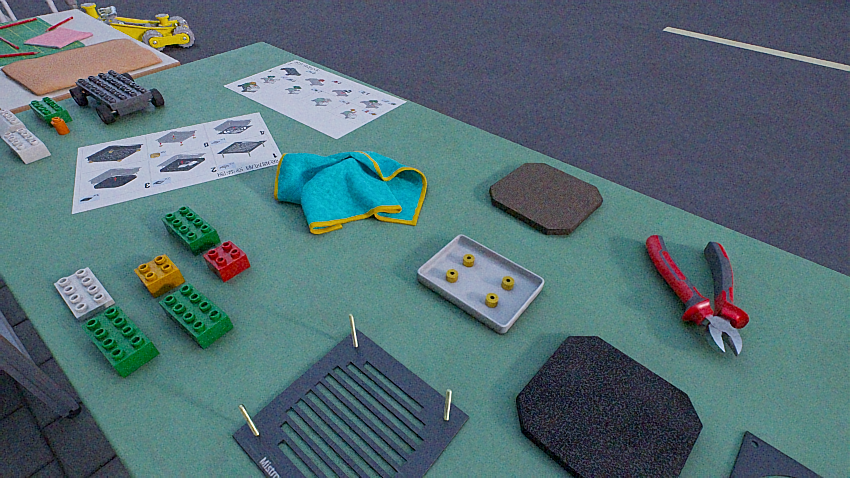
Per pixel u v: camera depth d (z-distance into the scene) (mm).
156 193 556
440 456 328
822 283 466
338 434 336
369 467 321
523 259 483
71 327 406
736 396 368
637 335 412
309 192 515
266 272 461
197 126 685
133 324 387
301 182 542
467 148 654
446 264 470
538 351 397
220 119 704
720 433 345
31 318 413
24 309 421
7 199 543
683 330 417
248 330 407
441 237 507
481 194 570
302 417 345
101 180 575
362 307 430
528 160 633
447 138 674
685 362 391
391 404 357
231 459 323
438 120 717
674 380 378
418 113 733
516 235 512
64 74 1203
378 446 329
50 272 455
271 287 446
